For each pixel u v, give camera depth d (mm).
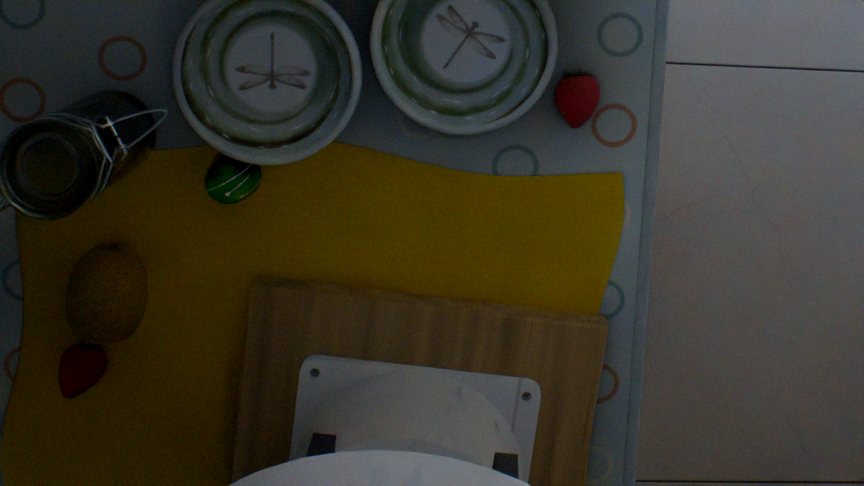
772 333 1557
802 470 1589
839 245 1546
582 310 625
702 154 1513
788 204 1532
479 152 609
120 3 584
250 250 607
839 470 1593
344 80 584
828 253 1546
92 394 611
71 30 584
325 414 582
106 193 596
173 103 593
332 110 586
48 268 599
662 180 1514
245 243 606
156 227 601
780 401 1572
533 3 582
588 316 618
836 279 1553
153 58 589
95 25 584
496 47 593
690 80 1498
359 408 564
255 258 607
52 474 615
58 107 589
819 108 1517
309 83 588
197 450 620
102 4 583
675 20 1485
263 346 596
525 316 606
